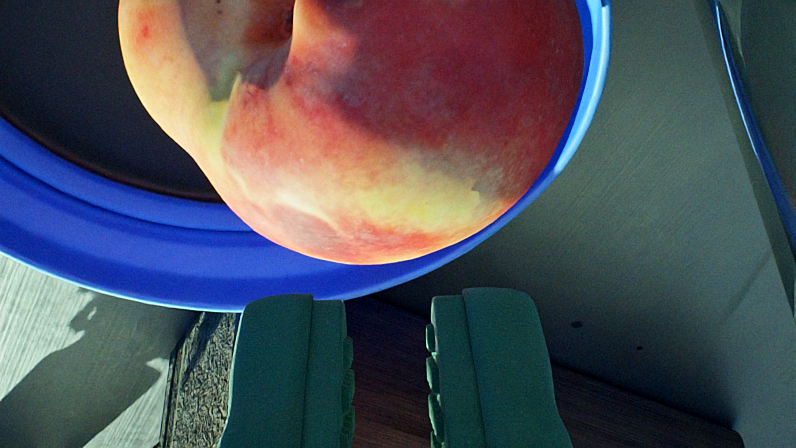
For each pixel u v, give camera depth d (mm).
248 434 111
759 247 384
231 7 238
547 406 115
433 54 218
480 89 223
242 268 355
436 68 219
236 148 233
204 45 238
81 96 330
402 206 230
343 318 133
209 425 346
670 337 415
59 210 344
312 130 223
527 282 393
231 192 241
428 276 390
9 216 336
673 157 356
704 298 401
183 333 407
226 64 237
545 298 399
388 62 218
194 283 351
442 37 218
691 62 331
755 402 442
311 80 221
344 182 226
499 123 227
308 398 117
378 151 222
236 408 117
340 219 233
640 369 427
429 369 132
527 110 231
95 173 349
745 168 360
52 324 402
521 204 320
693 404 442
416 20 216
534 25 227
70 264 339
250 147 230
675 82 336
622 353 420
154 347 412
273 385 118
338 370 121
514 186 243
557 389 411
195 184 356
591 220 374
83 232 346
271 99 226
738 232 379
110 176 351
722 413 447
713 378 432
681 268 390
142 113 334
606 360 423
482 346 124
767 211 373
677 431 431
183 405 374
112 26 312
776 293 400
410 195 228
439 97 220
